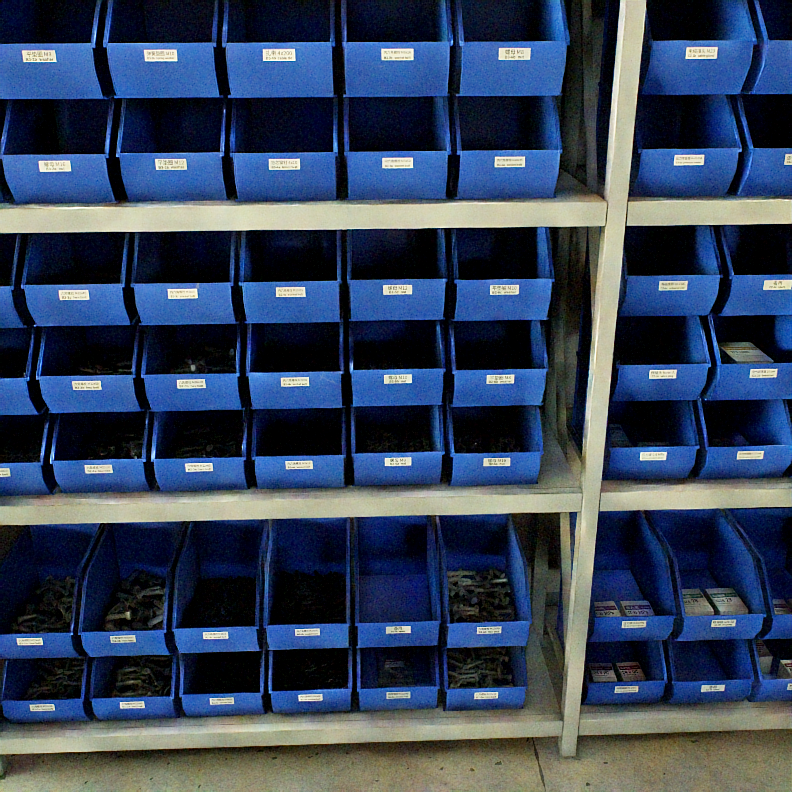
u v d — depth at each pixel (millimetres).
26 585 2456
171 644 2302
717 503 2119
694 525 2567
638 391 2045
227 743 2329
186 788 2300
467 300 1919
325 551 2563
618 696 2351
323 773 2344
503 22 2044
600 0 2168
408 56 1733
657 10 2050
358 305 1934
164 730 2320
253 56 1718
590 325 2243
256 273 2135
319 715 2369
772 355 2185
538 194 1874
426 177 1825
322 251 2228
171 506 2062
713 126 1949
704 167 1839
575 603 2206
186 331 2290
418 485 2129
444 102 1855
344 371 2101
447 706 2349
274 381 1977
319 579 2533
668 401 2267
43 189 1814
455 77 1863
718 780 2319
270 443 2301
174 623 2224
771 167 1839
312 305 1921
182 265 2226
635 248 2264
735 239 2260
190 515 2073
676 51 1752
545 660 2754
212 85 1766
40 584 2558
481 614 2372
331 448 2274
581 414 2352
